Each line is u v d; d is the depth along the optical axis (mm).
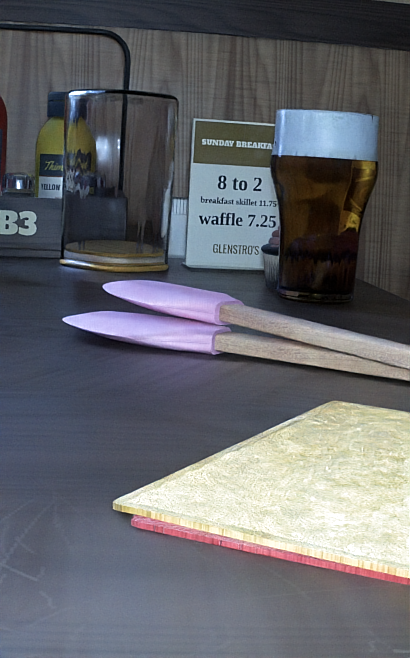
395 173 1352
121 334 578
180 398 465
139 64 1289
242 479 335
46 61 1274
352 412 440
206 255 1061
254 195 1061
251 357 578
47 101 1282
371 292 946
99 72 1285
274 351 563
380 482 340
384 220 1360
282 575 266
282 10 1293
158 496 312
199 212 1053
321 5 1298
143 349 583
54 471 344
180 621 235
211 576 263
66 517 300
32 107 1281
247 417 437
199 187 1049
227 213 1059
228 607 244
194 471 341
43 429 397
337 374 544
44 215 1082
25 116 1282
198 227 1055
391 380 536
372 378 538
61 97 1156
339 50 1317
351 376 540
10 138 1284
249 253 1070
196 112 1307
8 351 552
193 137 1040
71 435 391
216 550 281
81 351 565
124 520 301
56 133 1159
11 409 425
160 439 394
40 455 362
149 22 1275
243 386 499
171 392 477
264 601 249
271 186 1063
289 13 1295
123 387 481
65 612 235
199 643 224
